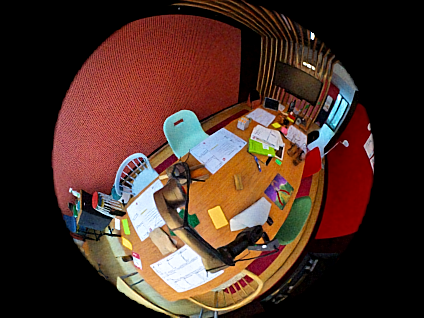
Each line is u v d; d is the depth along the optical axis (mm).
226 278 240
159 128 1376
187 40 549
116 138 854
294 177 584
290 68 1105
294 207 549
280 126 942
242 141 811
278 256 626
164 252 337
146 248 336
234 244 241
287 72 1278
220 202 543
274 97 2358
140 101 865
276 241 173
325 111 1722
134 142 1150
